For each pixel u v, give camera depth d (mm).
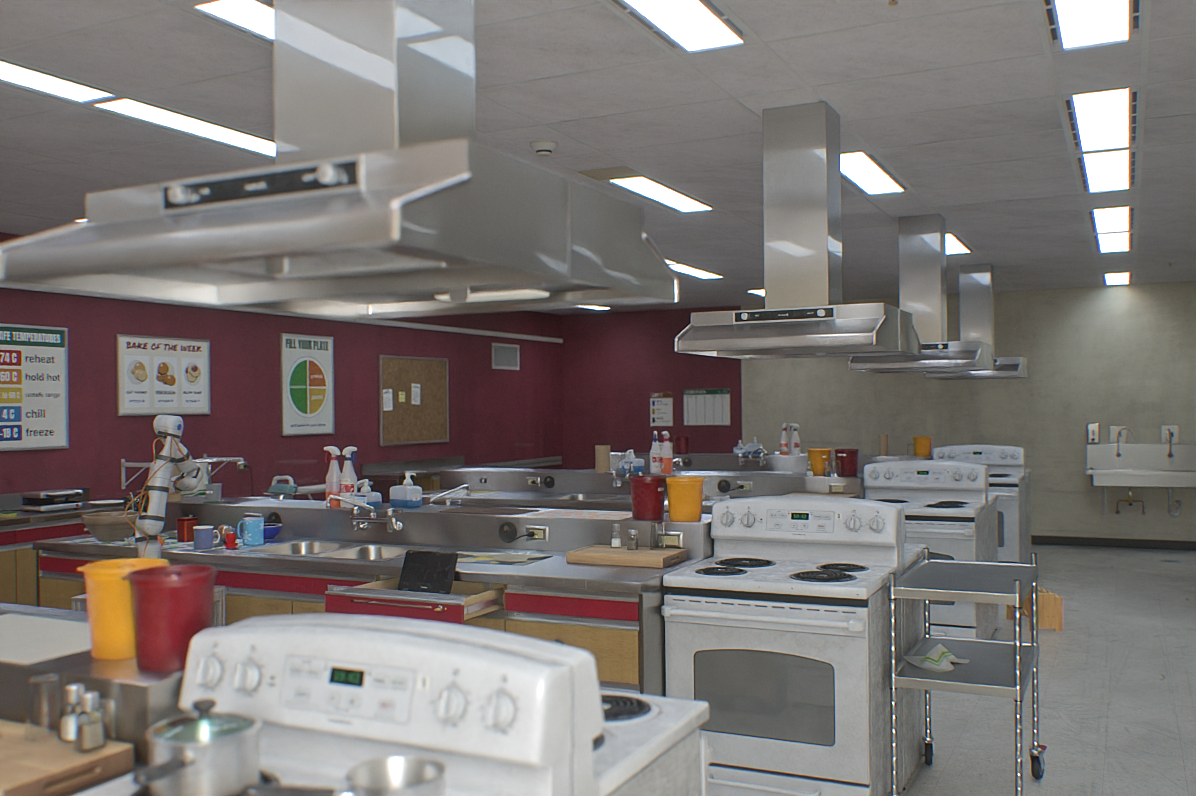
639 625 3931
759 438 13104
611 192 6119
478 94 4162
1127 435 11336
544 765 1678
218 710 1946
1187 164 5542
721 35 3551
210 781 1723
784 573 4081
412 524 5122
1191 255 9071
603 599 3996
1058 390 11630
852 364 6823
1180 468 11080
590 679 1824
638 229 2015
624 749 2014
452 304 2415
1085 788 4335
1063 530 11614
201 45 3562
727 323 4302
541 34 3502
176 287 2008
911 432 12313
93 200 1827
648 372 13743
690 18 3391
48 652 2208
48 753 1887
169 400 8419
